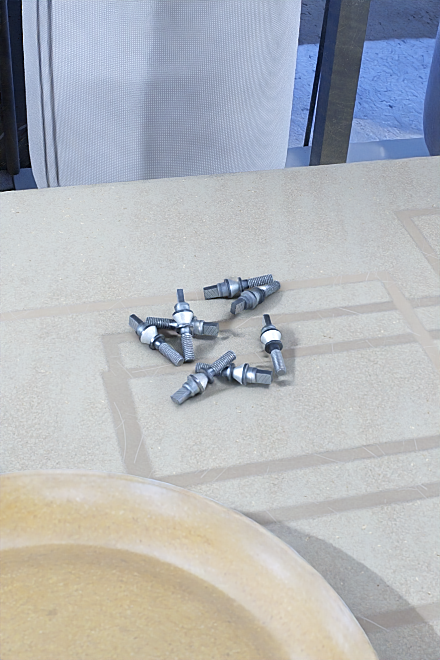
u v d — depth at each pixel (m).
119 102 1.604
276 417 0.496
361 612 0.411
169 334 0.540
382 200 0.658
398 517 0.451
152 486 0.418
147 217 0.627
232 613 0.400
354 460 0.476
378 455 0.480
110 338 0.535
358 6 1.948
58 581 0.406
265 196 0.654
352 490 0.462
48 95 1.671
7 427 0.481
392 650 0.398
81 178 1.722
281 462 0.473
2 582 0.404
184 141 1.648
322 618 0.383
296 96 2.778
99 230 0.613
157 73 1.571
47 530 0.421
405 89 2.850
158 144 1.645
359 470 0.472
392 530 0.445
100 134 1.652
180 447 0.477
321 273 0.592
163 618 0.396
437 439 0.490
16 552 0.417
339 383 0.518
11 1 2.149
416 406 0.508
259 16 1.587
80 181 1.726
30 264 0.582
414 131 2.659
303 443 0.483
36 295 0.560
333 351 0.537
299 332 0.548
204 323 0.534
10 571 0.409
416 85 2.874
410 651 0.398
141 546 0.420
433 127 2.050
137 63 1.561
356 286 0.584
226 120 1.651
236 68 1.604
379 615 0.410
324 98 2.081
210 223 0.626
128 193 0.647
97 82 1.597
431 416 0.503
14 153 2.119
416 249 0.616
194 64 1.569
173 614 0.398
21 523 0.420
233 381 0.515
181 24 1.528
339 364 0.530
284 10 1.633
